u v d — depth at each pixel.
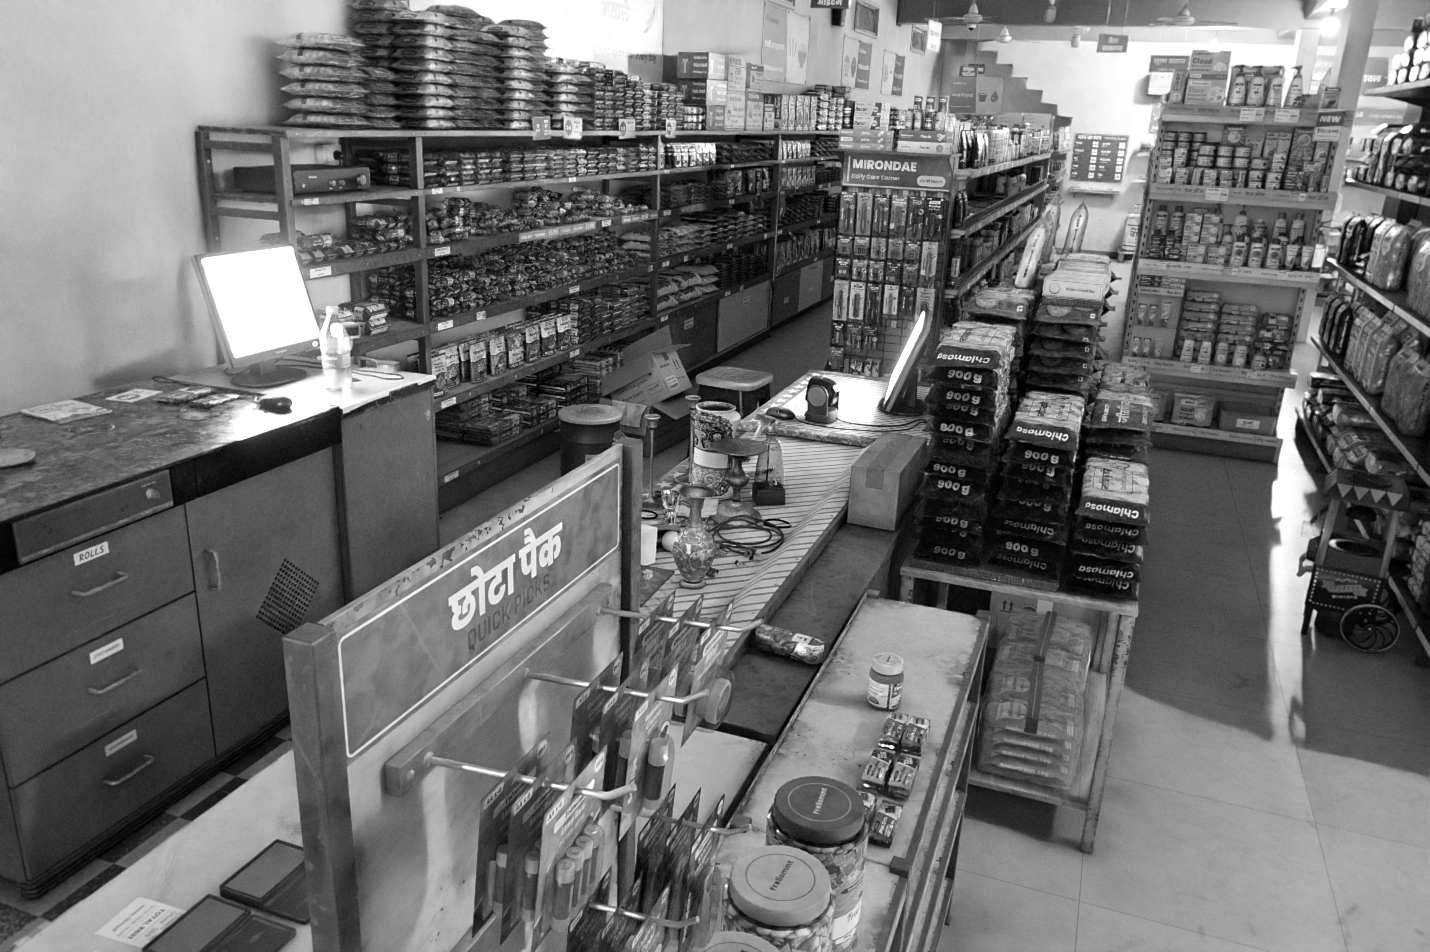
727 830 0.954
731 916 1.161
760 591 2.365
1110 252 15.913
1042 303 3.074
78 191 3.393
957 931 2.531
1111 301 11.944
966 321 2.903
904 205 6.039
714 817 0.978
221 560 2.896
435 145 5.079
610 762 0.800
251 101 3.995
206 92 3.798
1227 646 3.999
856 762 1.769
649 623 0.904
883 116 5.936
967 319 3.063
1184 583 4.543
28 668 2.400
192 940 1.346
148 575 2.674
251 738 3.099
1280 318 6.219
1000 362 2.530
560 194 5.774
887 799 1.676
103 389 3.585
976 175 6.280
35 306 3.315
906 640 2.193
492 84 4.810
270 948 1.354
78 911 1.406
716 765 1.780
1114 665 2.650
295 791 1.667
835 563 2.608
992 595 3.560
